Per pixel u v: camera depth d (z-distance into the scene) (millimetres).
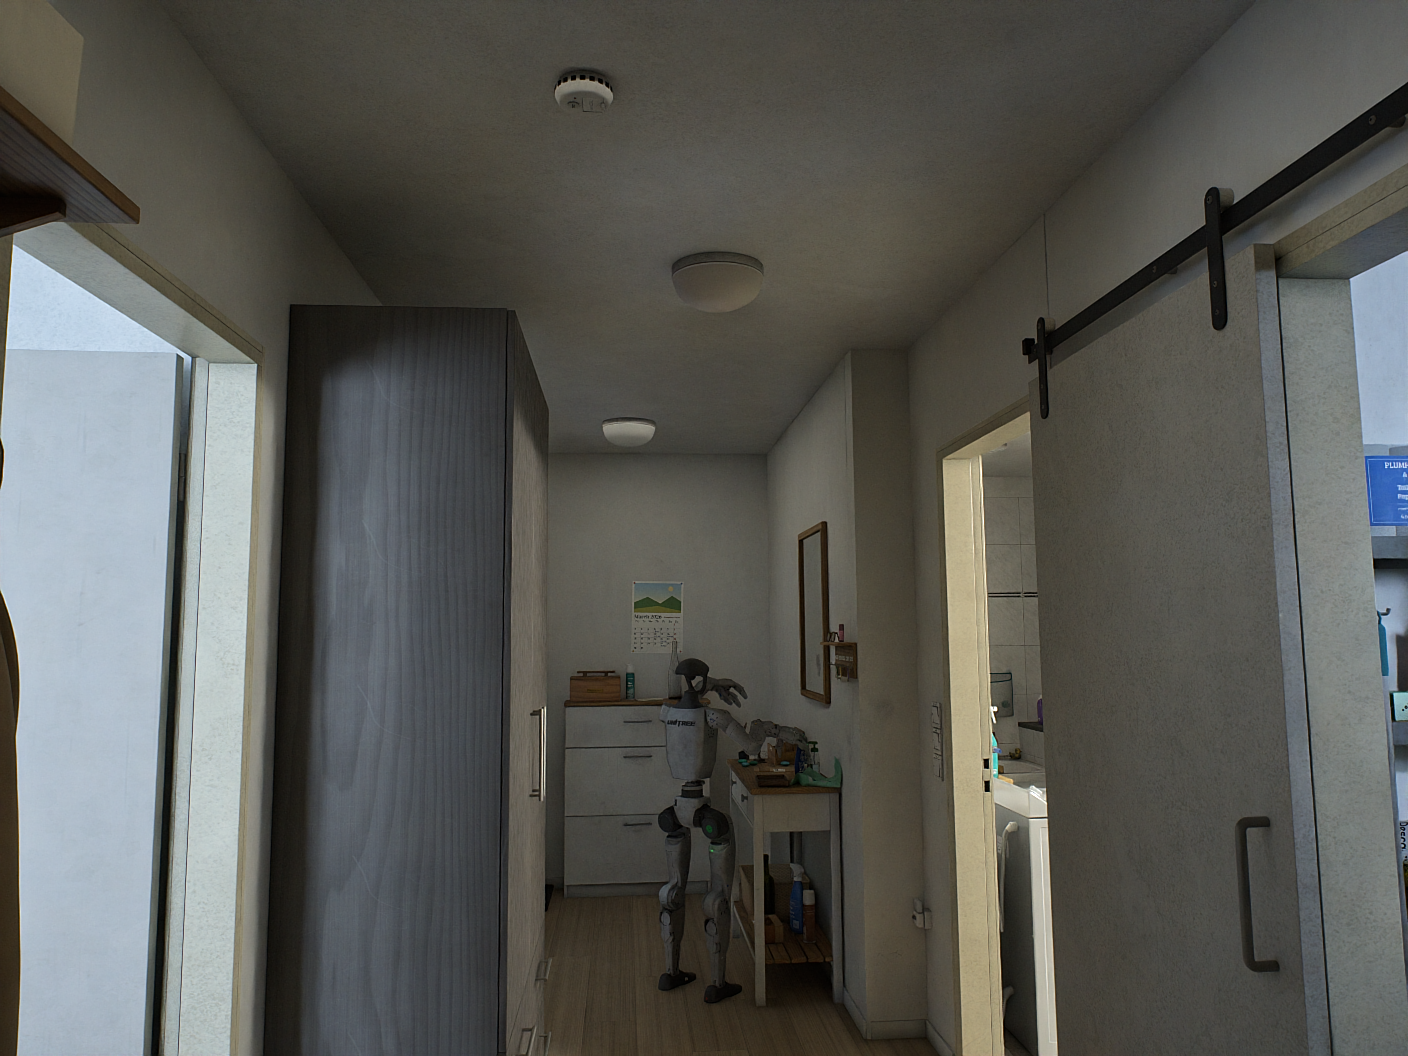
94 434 2076
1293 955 1568
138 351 2258
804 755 4251
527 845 2753
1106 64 1945
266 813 2245
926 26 1817
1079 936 2306
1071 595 2347
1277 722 1607
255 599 2150
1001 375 2936
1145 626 2014
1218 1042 1766
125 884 1993
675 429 5406
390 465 2378
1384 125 1400
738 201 2549
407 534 2364
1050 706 2463
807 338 3748
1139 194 2149
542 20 1788
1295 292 1688
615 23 1799
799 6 1755
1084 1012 2281
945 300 3331
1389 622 2457
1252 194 1693
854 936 3827
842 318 3512
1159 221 2069
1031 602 7108
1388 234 1508
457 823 2305
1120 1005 2115
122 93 1601
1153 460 1983
